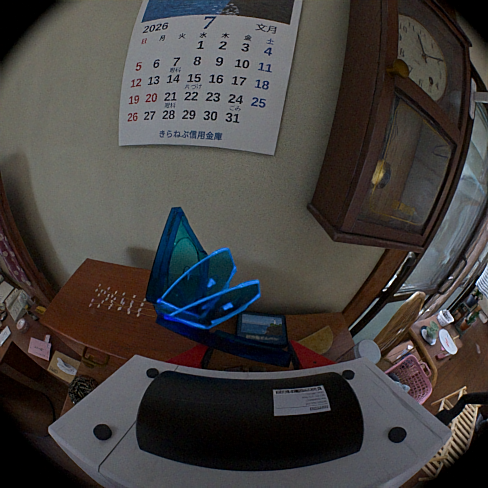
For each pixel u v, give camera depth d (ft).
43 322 0.440
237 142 0.915
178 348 0.670
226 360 1.190
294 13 0.444
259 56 0.633
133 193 1.048
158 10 0.355
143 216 1.150
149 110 0.754
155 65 0.599
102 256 1.338
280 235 1.294
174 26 0.460
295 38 0.557
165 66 0.616
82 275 0.833
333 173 0.870
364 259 1.492
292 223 1.243
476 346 2.512
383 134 0.531
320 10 0.413
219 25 0.497
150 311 0.803
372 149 0.572
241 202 1.141
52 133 0.652
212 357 1.191
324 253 1.413
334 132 0.844
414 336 2.014
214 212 1.170
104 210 1.091
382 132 0.526
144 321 0.740
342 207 0.781
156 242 1.278
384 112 0.477
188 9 0.395
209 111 0.806
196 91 0.732
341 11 0.388
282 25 0.505
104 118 0.730
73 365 1.202
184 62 0.620
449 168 0.587
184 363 0.278
